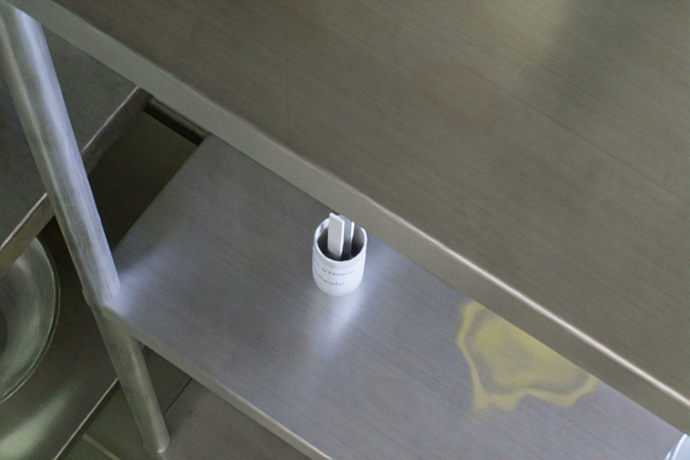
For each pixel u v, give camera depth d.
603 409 0.890
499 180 0.509
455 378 0.895
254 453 1.275
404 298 0.917
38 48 0.621
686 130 0.521
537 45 0.534
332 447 0.872
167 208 0.937
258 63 0.525
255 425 1.286
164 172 1.758
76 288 1.687
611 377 0.496
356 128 0.515
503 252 0.497
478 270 0.494
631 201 0.507
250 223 0.935
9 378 1.602
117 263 0.918
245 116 0.515
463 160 0.511
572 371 0.900
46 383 1.634
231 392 0.885
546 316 0.489
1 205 1.107
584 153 0.515
